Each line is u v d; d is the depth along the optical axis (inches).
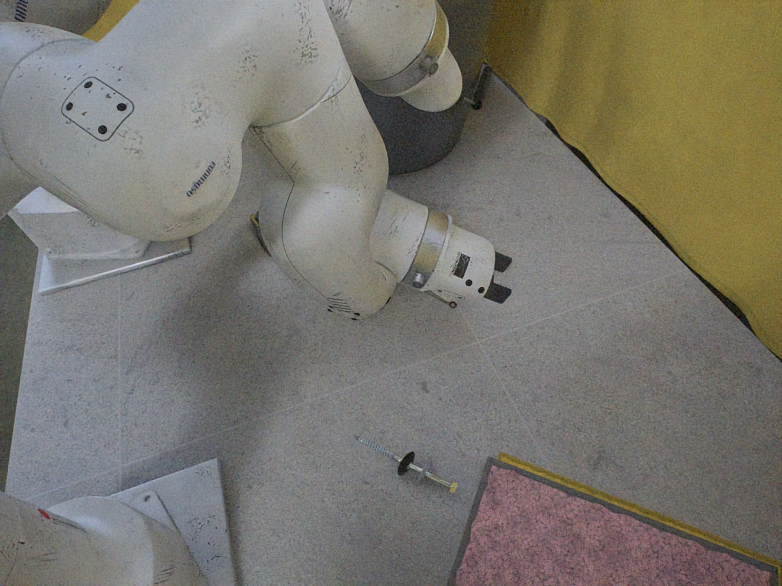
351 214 12.74
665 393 18.21
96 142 7.38
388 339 20.29
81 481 17.19
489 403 18.30
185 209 8.48
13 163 8.98
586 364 19.12
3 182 10.13
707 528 15.31
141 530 13.00
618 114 23.42
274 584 14.94
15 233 74.86
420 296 21.60
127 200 7.80
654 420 17.58
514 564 14.78
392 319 20.91
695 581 14.27
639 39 20.85
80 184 7.75
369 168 12.92
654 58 20.35
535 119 29.61
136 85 7.57
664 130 21.24
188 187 8.28
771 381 18.29
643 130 22.24
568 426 17.60
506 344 19.86
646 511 15.66
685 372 18.70
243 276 22.84
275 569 15.19
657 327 20.02
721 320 20.08
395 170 26.18
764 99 16.45
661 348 19.40
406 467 16.36
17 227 75.70
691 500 15.85
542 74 28.23
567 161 26.97
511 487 16.19
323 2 10.70
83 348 20.73
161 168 7.79
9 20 16.92
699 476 16.30
